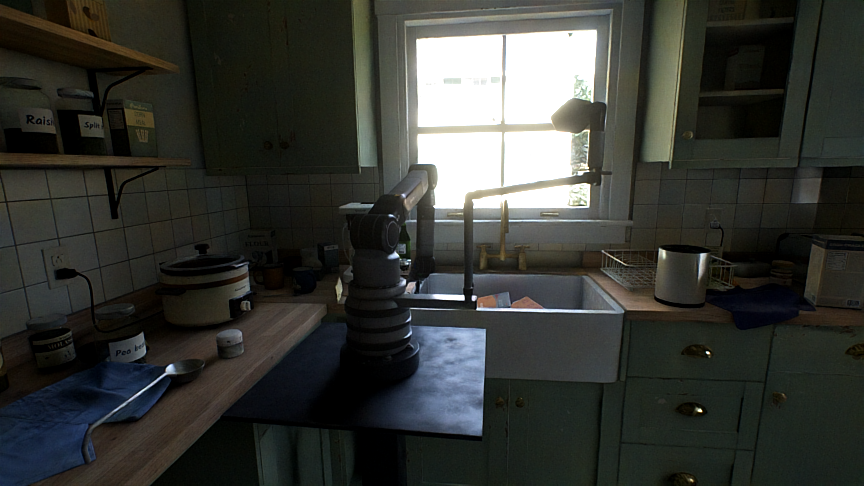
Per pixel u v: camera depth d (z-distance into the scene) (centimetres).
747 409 142.4
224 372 99.9
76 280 122.2
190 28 167.8
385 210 102.8
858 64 144.7
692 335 139.7
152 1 150.8
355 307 98.3
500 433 154.8
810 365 137.2
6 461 68.1
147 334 124.3
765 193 184.9
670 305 141.8
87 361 102.5
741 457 146.0
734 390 141.7
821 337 135.1
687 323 139.1
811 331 135.1
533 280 188.7
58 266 116.3
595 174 86.2
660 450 148.9
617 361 142.6
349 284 101.9
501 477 158.3
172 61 160.9
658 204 191.1
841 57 144.9
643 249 195.6
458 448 158.9
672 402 145.8
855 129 148.6
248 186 211.9
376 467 108.5
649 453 149.6
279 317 137.0
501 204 189.8
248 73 169.4
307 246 214.5
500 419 153.7
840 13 141.8
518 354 145.5
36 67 111.3
